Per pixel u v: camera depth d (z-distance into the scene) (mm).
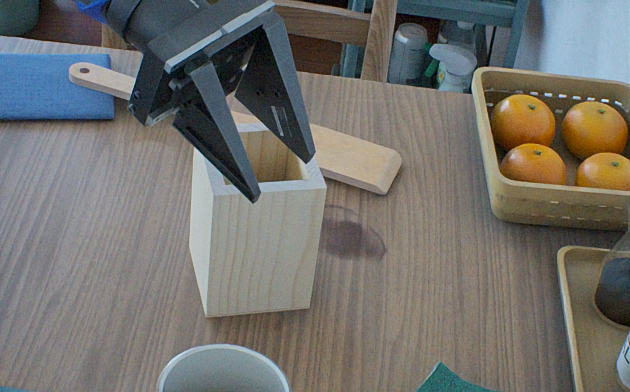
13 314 840
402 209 984
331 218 966
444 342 866
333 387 820
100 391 793
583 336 877
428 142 1064
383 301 894
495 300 908
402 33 2206
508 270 937
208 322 857
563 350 871
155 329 846
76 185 964
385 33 1433
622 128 1038
